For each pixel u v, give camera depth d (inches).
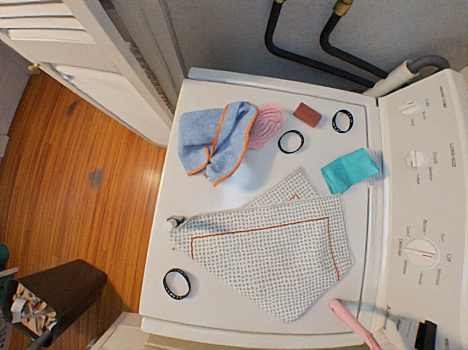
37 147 51.82
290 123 16.28
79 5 8.17
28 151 51.48
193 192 14.88
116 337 33.22
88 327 41.47
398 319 10.66
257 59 19.90
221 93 16.76
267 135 15.42
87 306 36.60
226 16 14.98
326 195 14.88
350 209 14.79
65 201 48.68
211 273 13.23
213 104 16.52
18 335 38.95
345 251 13.95
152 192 49.88
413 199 12.53
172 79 23.78
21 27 10.40
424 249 10.52
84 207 48.51
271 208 14.46
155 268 13.58
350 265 13.55
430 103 12.09
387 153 15.47
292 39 16.36
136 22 13.52
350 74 17.95
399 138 14.52
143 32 14.59
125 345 31.26
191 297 13.19
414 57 14.66
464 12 9.00
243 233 13.95
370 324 12.73
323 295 13.32
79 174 50.41
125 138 52.93
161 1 13.17
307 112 15.86
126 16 12.88
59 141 52.36
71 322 30.67
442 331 7.79
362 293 13.47
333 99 17.24
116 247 46.57
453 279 8.27
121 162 51.42
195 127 15.12
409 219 12.50
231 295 13.28
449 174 10.22
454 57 12.76
